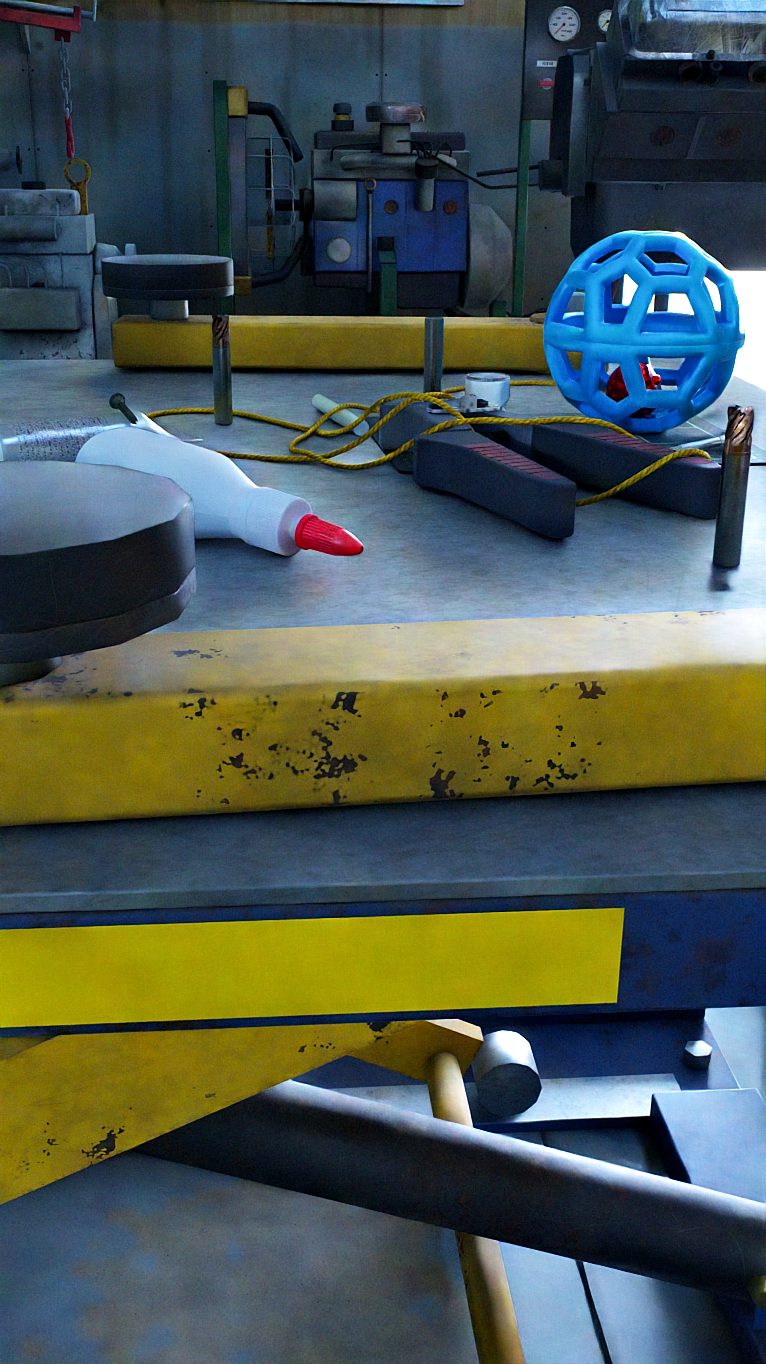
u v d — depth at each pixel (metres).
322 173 4.447
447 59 4.847
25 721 0.377
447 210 4.508
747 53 2.206
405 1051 1.276
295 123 4.880
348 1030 0.551
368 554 0.666
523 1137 1.291
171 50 4.766
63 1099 0.552
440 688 0.393
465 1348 1.064
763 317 7.481
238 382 1.137
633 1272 1.016
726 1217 1.025
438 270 4.574
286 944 0.375
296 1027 0.549
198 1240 1.166
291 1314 1.094
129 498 0.388
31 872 0.374
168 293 1.129
